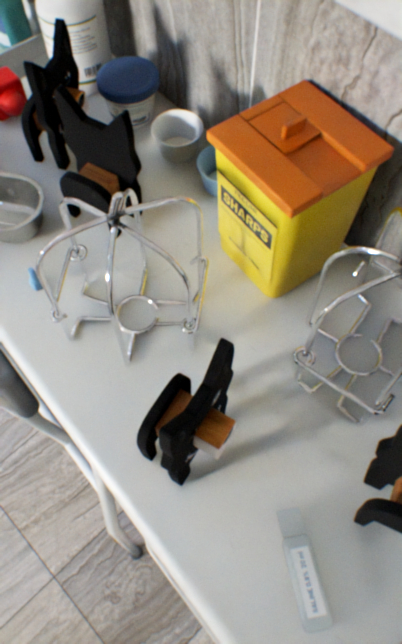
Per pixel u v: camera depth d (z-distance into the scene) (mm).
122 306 574
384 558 451
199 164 629
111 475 491
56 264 607
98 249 616
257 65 555
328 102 489
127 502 480
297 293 580
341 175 453
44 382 537
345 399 520
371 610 432
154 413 443
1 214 644
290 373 535
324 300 575
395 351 543
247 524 467
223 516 470
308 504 473
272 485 482
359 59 451
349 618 430
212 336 557
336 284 584
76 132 565
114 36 756
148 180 666
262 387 528
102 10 674
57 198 655
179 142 692
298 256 516
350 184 463
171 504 477
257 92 580
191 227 628
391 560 450
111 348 554
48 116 603
